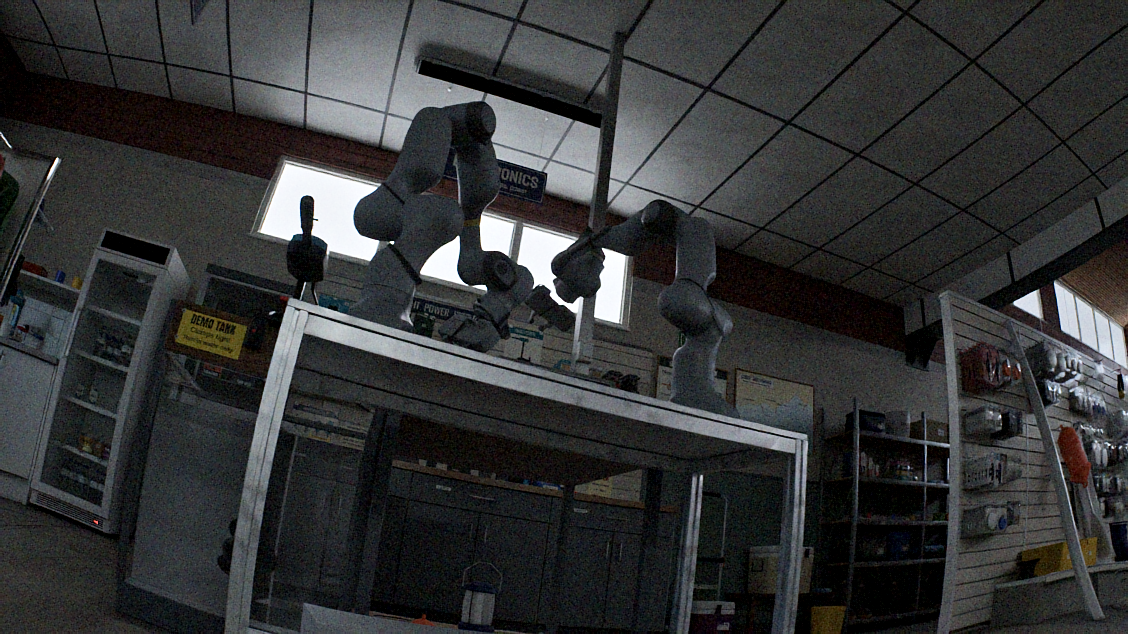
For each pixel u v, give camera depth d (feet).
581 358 8.692
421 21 11.550
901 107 11.940
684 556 5.581
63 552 5.604
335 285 13.847
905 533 15.438
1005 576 10.402
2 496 8.127
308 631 3.396
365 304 4.038
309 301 13.601
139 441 4.772
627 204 16.774
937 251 16.743
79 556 5.799
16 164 6.863
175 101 13.897
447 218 4.544
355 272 14.220
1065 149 11.509
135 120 13.302
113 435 9.257
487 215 16.115
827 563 15.770
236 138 14.226
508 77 12.866
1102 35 8.208
